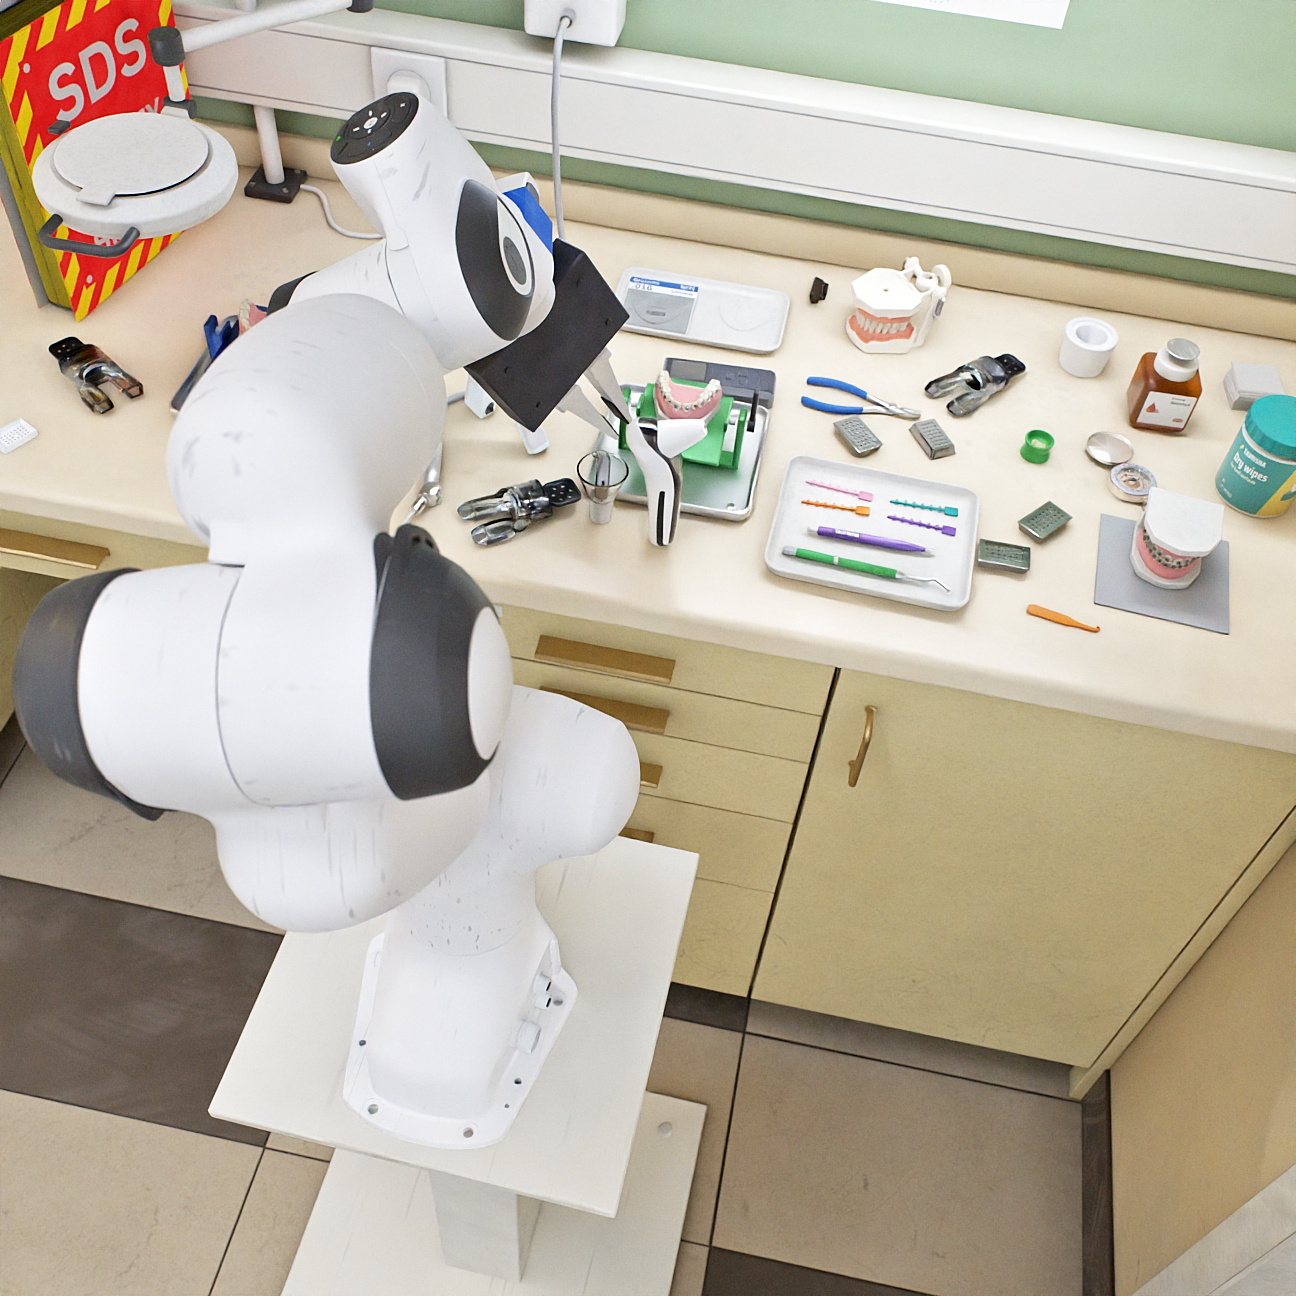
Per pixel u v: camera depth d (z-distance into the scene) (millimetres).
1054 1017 1793
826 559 1341
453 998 1074
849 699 1379
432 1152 1100
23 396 1433
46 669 581
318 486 596
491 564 1324
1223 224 1482
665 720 1442
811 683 1372
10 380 1448
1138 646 1309
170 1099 1883
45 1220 1774
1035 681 1277
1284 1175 1287
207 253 1607
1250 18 1375
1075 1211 1862
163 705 571
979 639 1302
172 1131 1856
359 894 653
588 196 1661
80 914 2049
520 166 1661
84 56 1382
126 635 578
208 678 567
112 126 1243
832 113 1472
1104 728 1338
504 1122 1110
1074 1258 1823
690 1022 2000
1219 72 1420
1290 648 1319
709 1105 1924
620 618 1319
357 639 568
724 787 1539
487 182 940
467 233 872
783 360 1548
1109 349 1527
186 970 2003
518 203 997
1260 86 1423
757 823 1582
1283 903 1420
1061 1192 1877
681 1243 1805
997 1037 1865
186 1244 1767
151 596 588
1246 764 1338
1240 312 1611
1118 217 1499
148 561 1429
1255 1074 1408
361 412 616
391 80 1512
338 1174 1821
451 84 1532
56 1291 1722
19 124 1333
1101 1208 1783
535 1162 1100
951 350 1578
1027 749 1385
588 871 1270
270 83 1575
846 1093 1947
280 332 634
